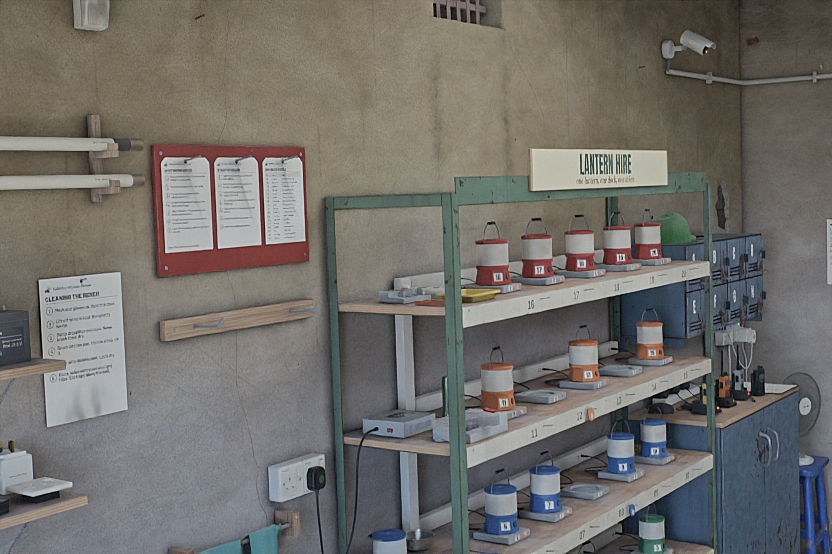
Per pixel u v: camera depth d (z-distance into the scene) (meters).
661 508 4.533
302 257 3.021
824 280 5.497
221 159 2.774
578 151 3.414
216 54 2.779
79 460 2.466
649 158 3.820
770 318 5.655
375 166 3.292
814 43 5.439
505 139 3.863
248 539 2.809
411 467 3.384
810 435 5.591
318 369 3.101
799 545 5.139
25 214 2.351
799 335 5.583
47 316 2.391
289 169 2.971
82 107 2.463
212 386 2.783
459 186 2.918
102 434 2.516
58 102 2.413
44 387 2.395
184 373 2.709
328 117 3.121
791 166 5.543
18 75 2.333
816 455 5.583
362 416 3.257
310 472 2.996
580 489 3.822
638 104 4.705
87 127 2.474
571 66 4.236
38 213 2.376
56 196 2.412
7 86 2.313
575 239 3.705
